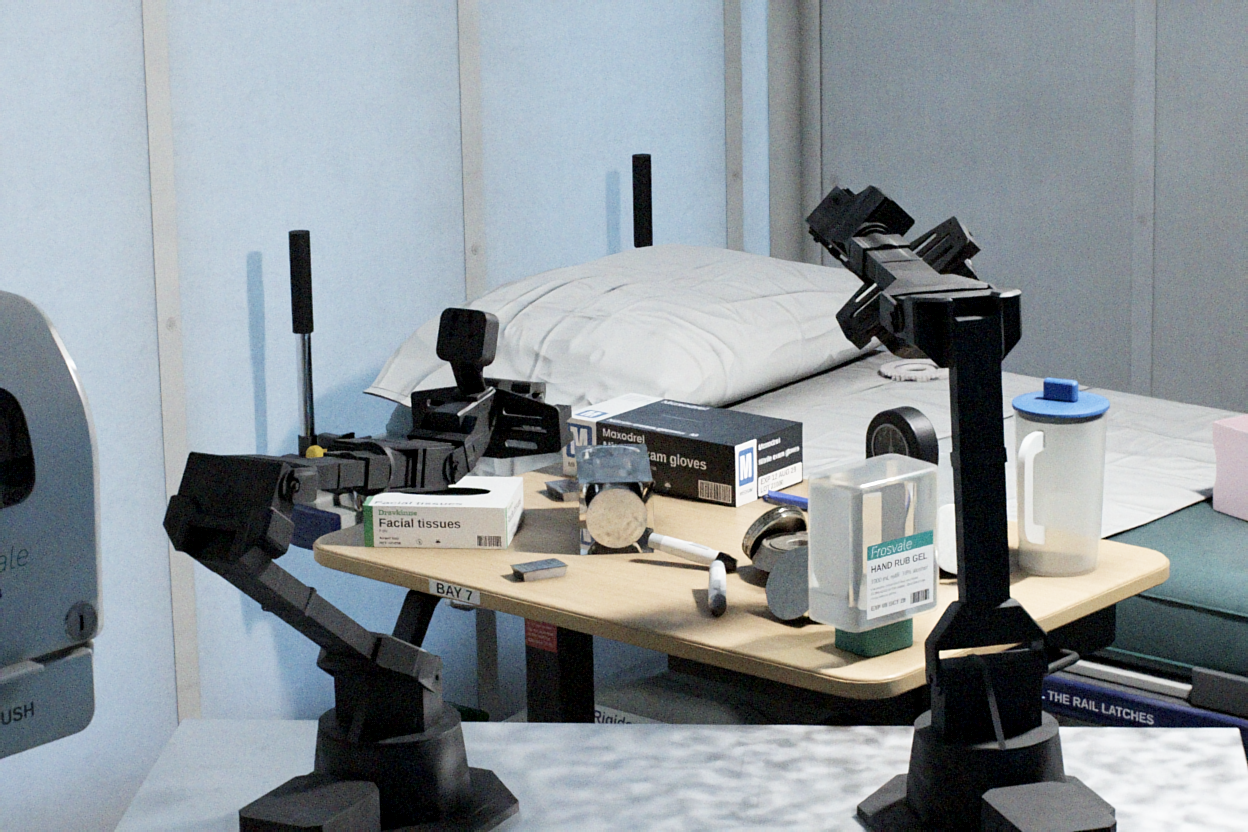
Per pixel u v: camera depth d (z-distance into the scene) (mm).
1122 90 5292
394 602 5171
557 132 5285
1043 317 5469
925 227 5586
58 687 2218
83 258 4636
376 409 5086
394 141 5033
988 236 5509
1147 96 5264
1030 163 5429
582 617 3527
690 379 4544
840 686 3324
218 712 4937
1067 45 5341
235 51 4782
